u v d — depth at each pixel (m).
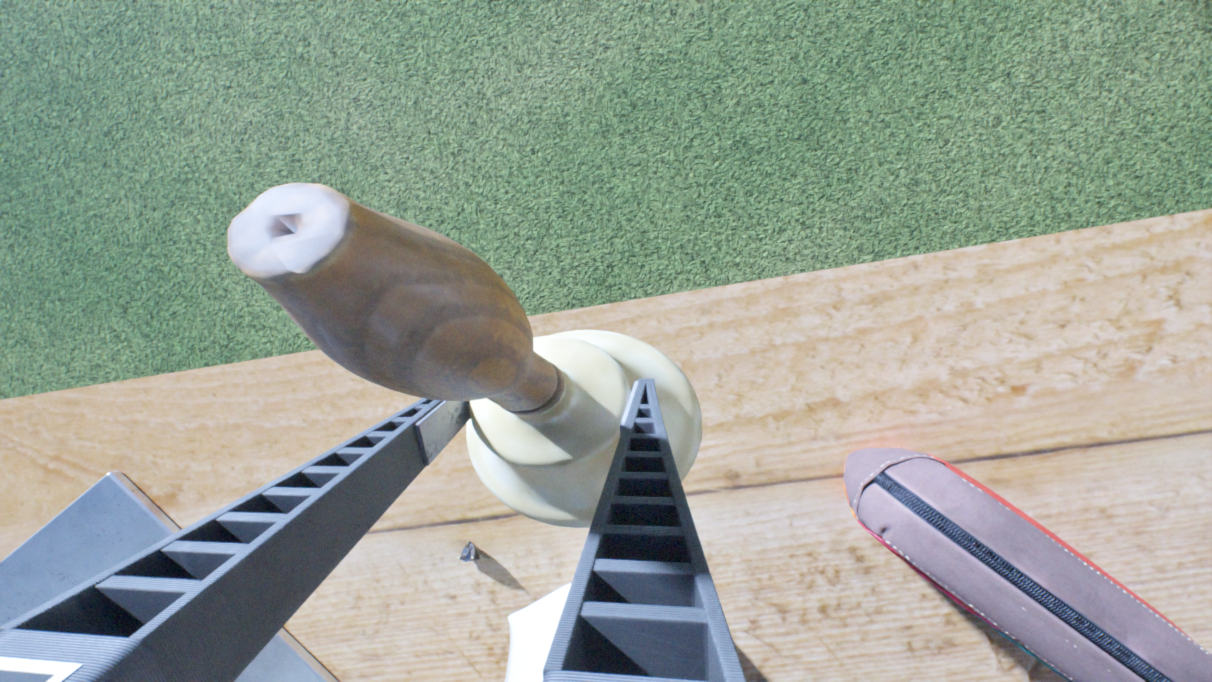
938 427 0.338
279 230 0.055
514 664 0.319
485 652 0.379
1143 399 0.325
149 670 0.070
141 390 0.393
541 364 0.119
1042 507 0.335
